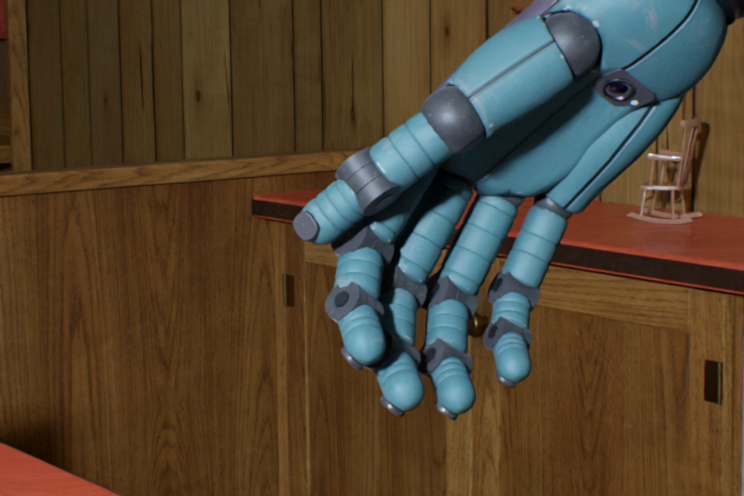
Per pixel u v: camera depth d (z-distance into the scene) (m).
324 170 2.869
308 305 2.751
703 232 2.280
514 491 2.389
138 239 2.697
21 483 1.032
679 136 2.523
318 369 2.744
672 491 2.148
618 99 0.615
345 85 3.167
